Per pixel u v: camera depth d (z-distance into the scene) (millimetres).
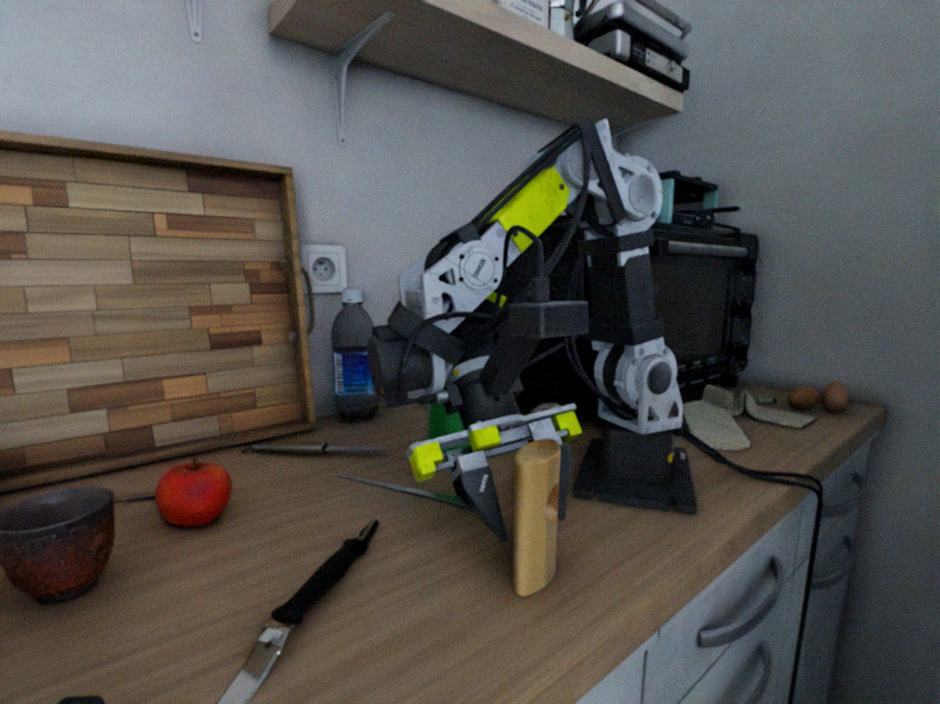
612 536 450
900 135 835
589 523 474
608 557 416
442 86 901
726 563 455
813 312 971
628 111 1035
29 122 550
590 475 564
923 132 811
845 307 928
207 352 678
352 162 810
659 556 417
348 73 784
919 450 865
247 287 709
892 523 907
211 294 678
